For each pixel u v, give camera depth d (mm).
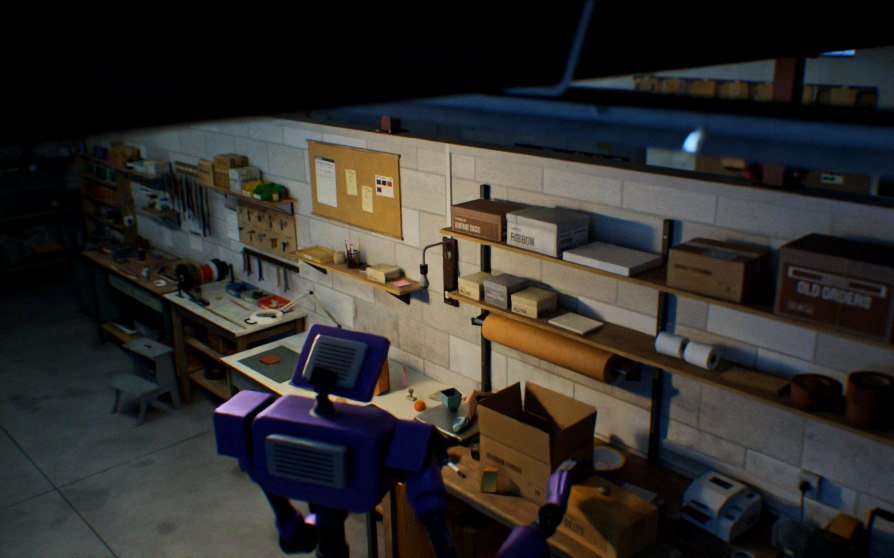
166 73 1419
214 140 6162
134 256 7148
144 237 7601
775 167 3051
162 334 7247
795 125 1546
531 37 2015
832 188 8468
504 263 4183
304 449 2805
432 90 1794
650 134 1742
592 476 3383
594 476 3383
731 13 2610
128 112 1390
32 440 5886
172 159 6773
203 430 5975
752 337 3251
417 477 2757
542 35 2040
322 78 1635
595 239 3716
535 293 3876
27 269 9187
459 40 1858
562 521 3261
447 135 8286
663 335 3351
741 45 2695
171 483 5309
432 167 4418
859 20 3265
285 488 2953
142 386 6119
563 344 3788
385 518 4144
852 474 3078
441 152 4338
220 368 6393
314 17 1592
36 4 1259
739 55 2701
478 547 3777
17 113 1274
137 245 7361
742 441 3397
